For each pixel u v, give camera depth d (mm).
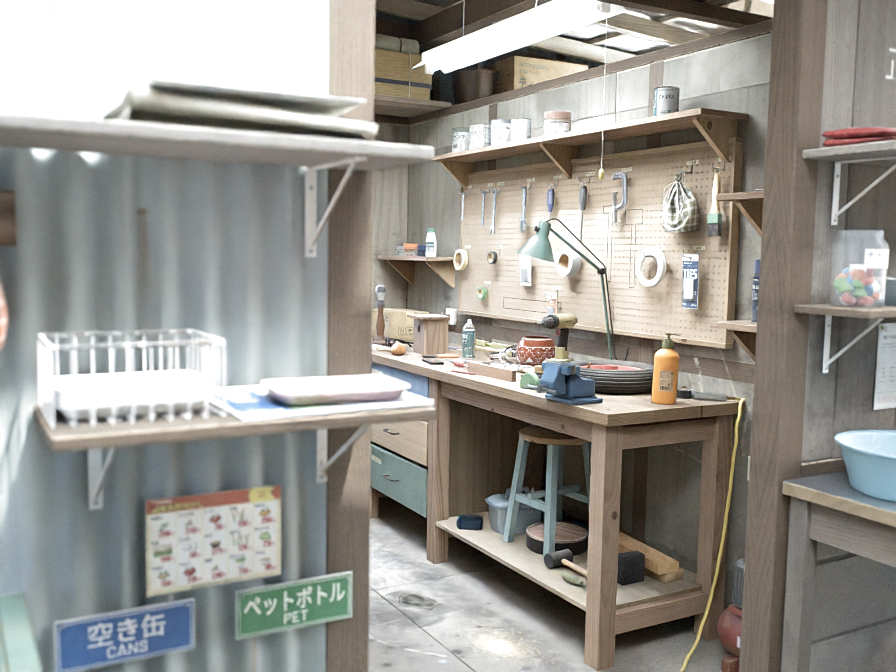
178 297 1344
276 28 1372
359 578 1520
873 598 2235
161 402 1146
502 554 3367
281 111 1158
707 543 3057
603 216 3578
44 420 1131
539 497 3410
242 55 1345
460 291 4595
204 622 1400
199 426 1113
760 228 2791
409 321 4826
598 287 3675
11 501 1255
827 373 2072
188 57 1317
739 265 3017
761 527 2058
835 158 1946
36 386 1254
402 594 3447
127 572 1333
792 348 1998
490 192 4313
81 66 1247
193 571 1376
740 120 2974
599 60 5550
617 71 3526
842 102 2010
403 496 4008
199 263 1345
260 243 1397
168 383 1258
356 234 1458
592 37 5478
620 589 3035
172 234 1324
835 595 2159
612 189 3525
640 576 3103
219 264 1368
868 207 2087
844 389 2106
